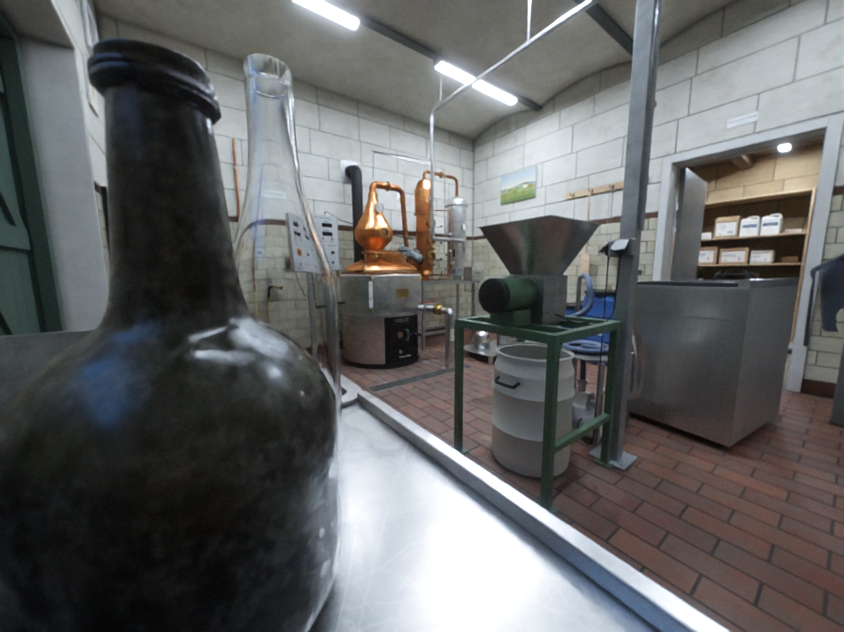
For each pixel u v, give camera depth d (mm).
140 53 101
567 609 139
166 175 105
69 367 93
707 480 1498
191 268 111
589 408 2023
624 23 2788
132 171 103
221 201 122
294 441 109
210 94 115
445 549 169
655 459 1669
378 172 4217
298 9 2683
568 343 2083
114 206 105
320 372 143
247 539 96
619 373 1596
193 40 2933
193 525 86
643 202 1472
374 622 134
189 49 2957
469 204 5243
